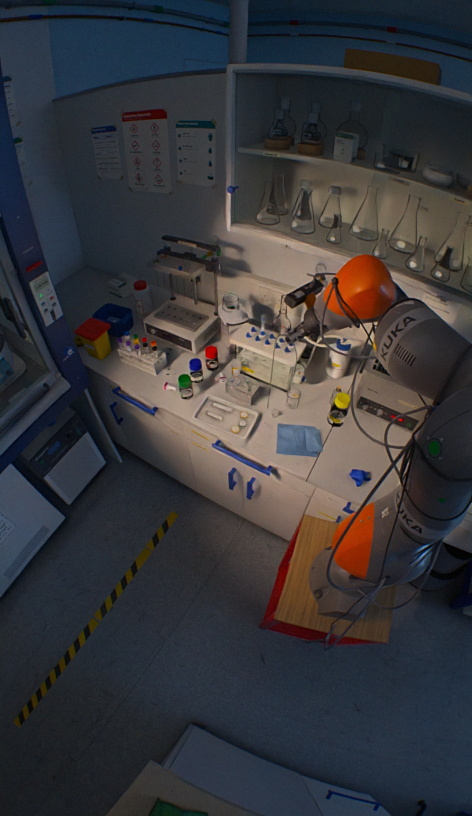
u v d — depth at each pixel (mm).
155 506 1941
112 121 1284
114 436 2045
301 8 1771
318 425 1285
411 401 1145
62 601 1484
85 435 1774
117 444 2229
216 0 1636
